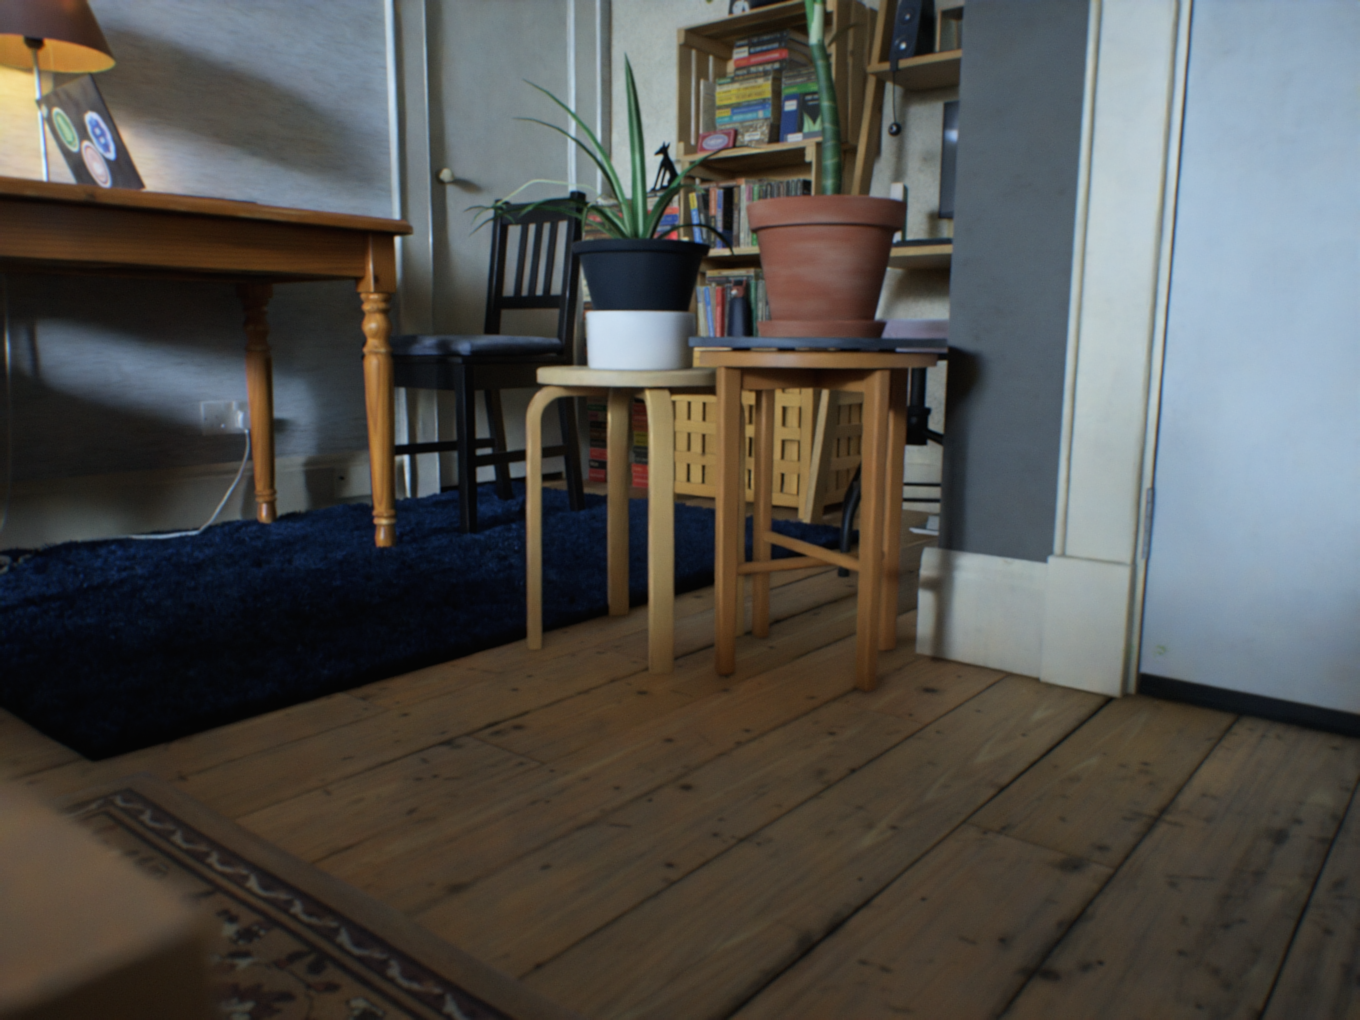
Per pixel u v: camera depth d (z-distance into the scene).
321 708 1.423
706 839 1.057
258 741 1.305
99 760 1.244
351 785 1.179
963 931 0.895
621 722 1.378
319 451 2.936
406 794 1.157
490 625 1.746
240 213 1.993
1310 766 1.250
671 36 3.474
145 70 2.470
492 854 1.024
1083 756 1.275
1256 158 1.326
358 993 0.793
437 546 2.420
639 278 1.586
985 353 1.575
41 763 1.235
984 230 1.553
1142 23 1.370
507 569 2.185
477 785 1.181
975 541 1.622
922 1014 0.784
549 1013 0.771
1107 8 1.395
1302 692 1.368
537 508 1.663
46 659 1.544
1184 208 1.385
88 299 2.428
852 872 0.994
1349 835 1.074
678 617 1.901
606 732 1.343
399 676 1.561
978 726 1.374
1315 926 0.906
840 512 3.074
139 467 2.558
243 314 2.721
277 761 1.244
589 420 3.744
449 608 1.848
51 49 2.276
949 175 2.725
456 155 3.195
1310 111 1.284
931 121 2.949
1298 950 0.870
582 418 3.715
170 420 2.605
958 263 1.584
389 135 3.001
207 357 2.660
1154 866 1.008
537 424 1.641
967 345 1.591
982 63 1.525
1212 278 1.374
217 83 2.605
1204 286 1.381
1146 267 1.404
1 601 1.889
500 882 0.970
